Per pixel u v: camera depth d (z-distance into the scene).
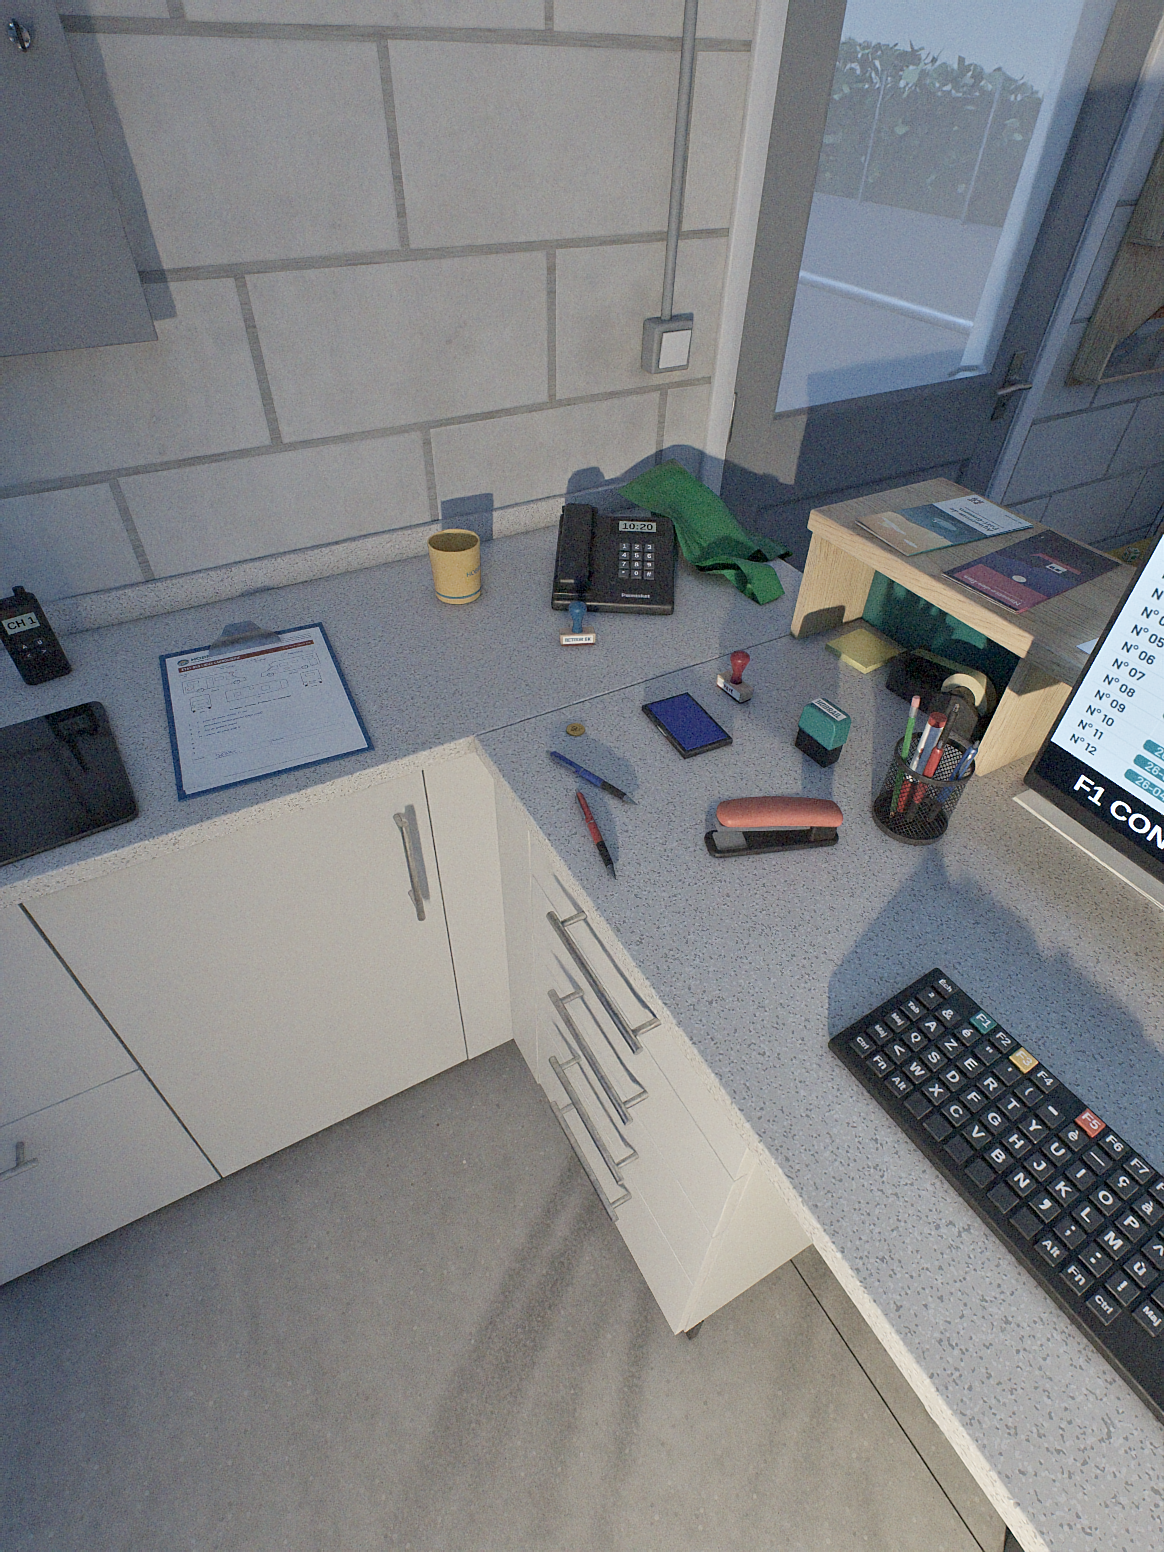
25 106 0.768
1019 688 0.880
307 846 1.018
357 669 1.104
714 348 1.409
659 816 0.905
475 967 1.375
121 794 0.901
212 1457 1.182
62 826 0.862
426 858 1.144
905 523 1.017
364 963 1.218
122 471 1.076
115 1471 1.167
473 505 1.362
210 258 0.983
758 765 0.973
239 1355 1.274
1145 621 0.610
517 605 1.239
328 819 1.008
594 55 1.053
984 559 0.949
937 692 1.030
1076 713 0.684
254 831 0.962
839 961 0.765
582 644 1.158
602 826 0.891
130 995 1.023
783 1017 0.719
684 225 1.250
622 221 1.199
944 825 0.898
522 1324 1.314
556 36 1.021
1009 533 1.012
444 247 1.104
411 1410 1.228
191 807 0.899
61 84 0.771
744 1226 0.957
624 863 0.851
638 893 0.821
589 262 1.212
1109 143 1.567
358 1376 1.258
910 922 0.801
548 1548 1.118
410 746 0.985
